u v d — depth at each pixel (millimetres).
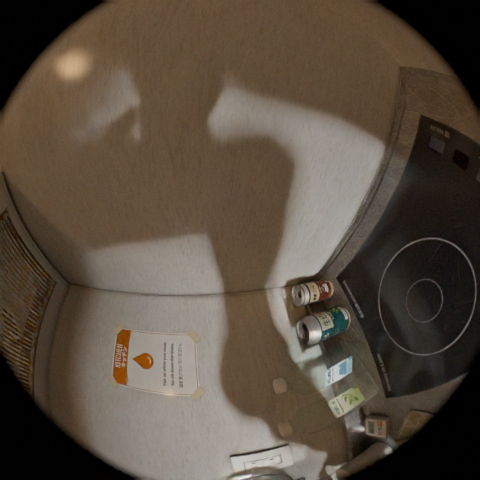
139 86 93
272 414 160
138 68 77
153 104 112
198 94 116
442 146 60
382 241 202
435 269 94
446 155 59
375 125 145
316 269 386
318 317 263
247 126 148
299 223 259
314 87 117
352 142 167
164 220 213
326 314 268
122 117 110
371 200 224
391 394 76
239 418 153
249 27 64
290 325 328
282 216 243
